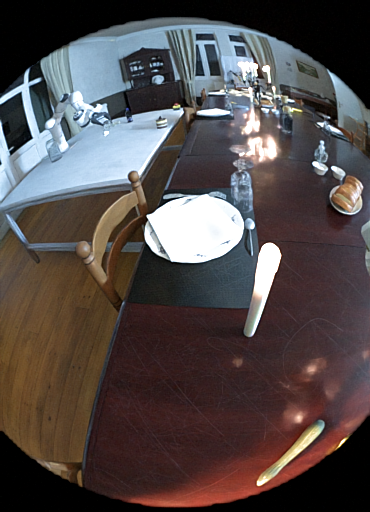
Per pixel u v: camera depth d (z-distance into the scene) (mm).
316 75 2926
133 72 4356
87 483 192
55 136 1613
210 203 651
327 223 574
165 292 510
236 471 228
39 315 1438
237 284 494
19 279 1731
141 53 3501
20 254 1978
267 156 890
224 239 551
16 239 2197
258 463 230
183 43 3357
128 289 543
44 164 1609
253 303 323
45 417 907
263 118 1377
